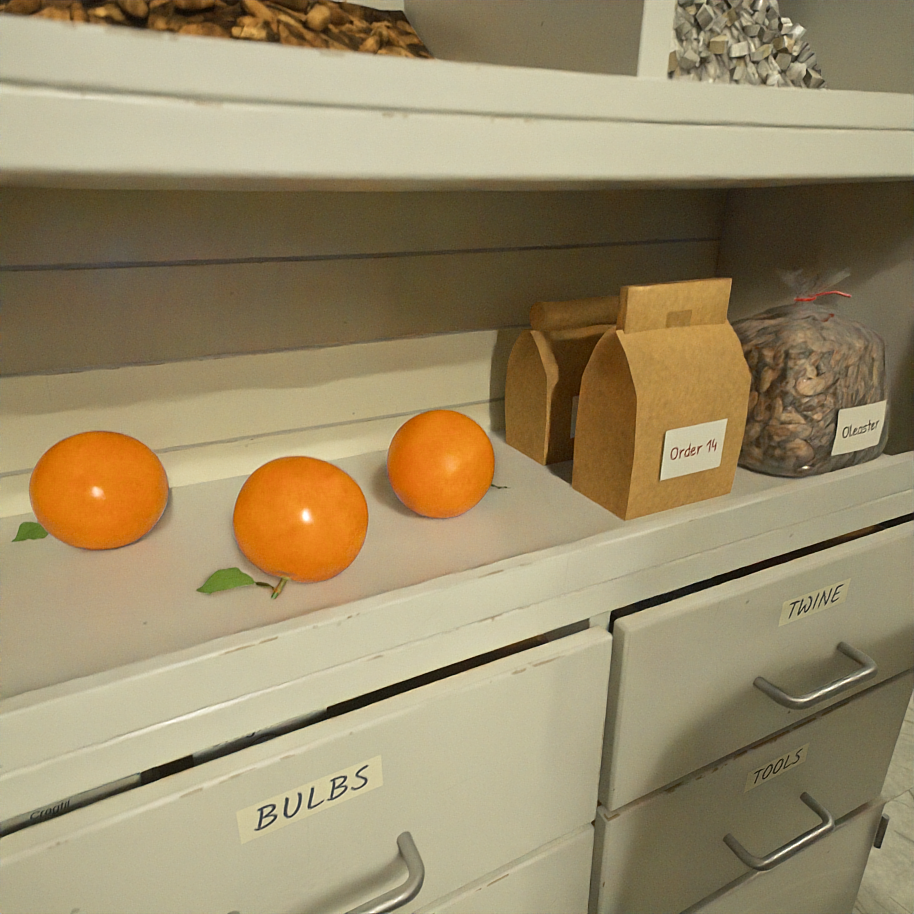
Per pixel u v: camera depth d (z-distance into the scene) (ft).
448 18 1.463
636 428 1.483
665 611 1.385
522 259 2.049
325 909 1.198
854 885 2.371
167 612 1.247
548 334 1.859
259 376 1.806
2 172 0.695
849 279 1.988
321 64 0.779
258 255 1.699
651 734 1.488
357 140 0.824
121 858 0.966
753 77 1.742
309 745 1.057
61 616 1.242
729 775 1.713
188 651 0.987
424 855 1.273
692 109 1.031
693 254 2.353
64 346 1.577
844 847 2.215
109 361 1.630
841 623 1.704
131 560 1.431
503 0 1.263
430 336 2.004
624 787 1.511
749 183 1.523
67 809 1.131
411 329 1.961
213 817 1.016
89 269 1.546
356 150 0.828
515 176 0.937
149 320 1.638
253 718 1.053
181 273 1.634
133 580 1.355
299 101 0.782
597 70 1.060
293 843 1.109
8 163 0.684
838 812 2.105
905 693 2.025
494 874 1.417
